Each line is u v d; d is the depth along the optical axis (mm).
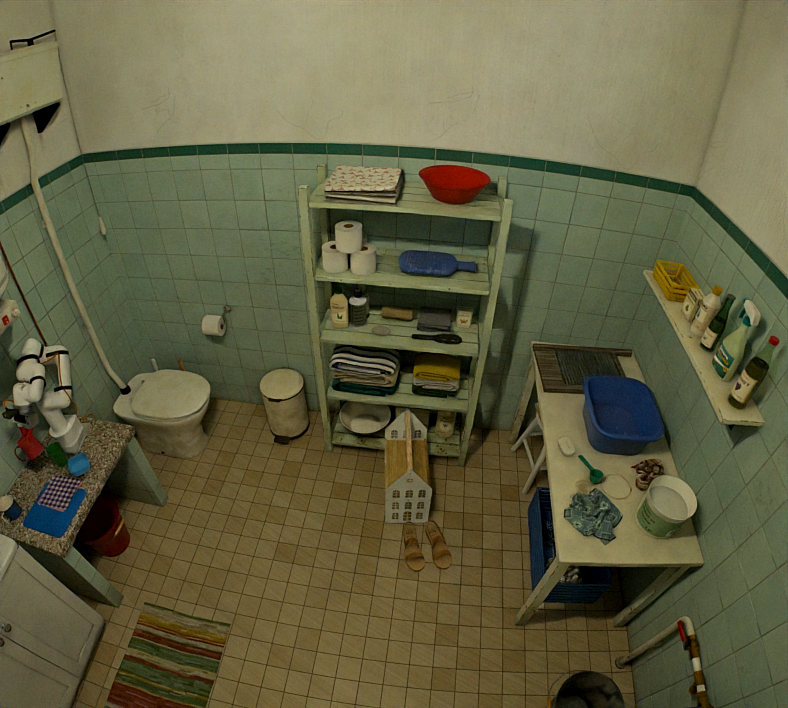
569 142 1720
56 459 1745
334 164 1895
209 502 2392
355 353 2334
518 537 2311
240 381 2841
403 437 2675
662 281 1767
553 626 1947
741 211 1407
